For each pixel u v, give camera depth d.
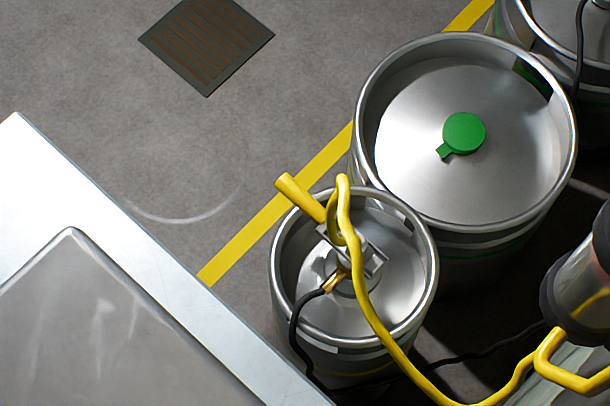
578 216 1.828
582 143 1.767
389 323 1.234
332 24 1.997
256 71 1.952
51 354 0.447
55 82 1.940
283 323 1.251
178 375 0.444
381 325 0.888
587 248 0.575
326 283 1.161
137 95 1.929
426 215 1.408
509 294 1.766
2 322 0.453
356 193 1.242
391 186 1.489
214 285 1.772
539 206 1.408
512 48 1.518
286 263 1.270
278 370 0.846
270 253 1.206
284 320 1.247
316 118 1.910
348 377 1.344
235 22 1.995
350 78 1.946
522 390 1.532
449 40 1.539
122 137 1.892
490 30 1.734
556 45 1.518
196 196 1.842
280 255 1.261
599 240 0.536
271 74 1.949
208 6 2.008
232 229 1.816
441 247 1.471
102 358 0.447
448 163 1.486
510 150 1.502
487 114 1.524
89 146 1.884
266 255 1.795
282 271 1.266
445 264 1.546
